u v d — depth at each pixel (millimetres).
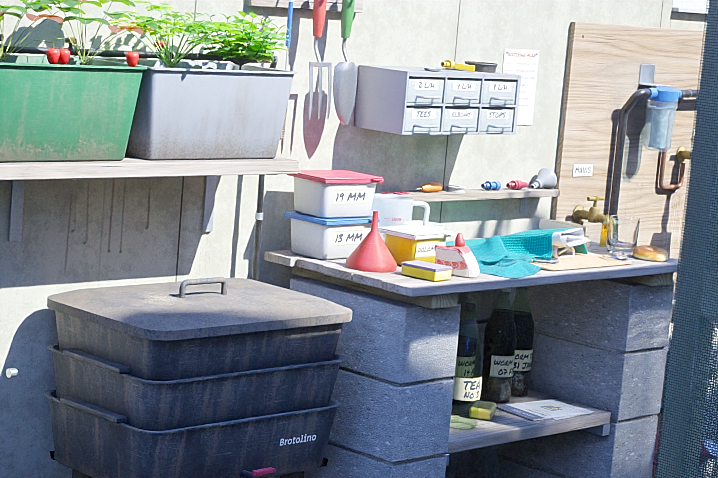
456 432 4412
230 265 4359
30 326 3973
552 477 4925
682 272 2695
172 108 3860
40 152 3651
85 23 3640
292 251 4384
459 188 4816
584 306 4825
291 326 3912
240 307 3893
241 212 4356
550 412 4681
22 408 3993
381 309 4163
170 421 3745
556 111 5140
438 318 4192
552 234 4603
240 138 4019
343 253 4361
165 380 3722
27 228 3925
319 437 4062
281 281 4487
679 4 5538
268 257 4376
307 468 4063
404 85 4443
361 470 4234
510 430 4483
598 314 4793
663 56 5426
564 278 4426
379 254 4225
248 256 4395
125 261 4130
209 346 3780
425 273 4159
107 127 3752
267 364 3916
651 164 5471
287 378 3954
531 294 4952
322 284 4328
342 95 4414
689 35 5503
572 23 5114
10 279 3915
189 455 3793
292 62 4395
